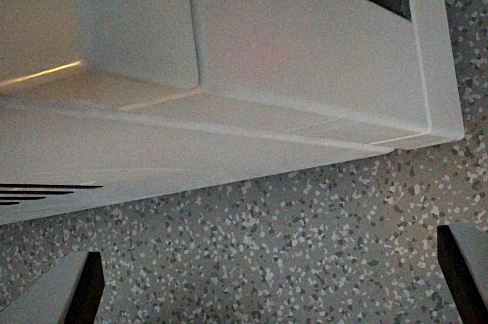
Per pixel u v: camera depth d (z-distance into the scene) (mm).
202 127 286
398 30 353
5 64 199
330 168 455
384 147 411
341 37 303
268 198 471
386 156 441
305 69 276
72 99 216
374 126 328
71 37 190
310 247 459
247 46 247
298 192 463
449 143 426
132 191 444
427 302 429
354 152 401
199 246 490
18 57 197
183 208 496
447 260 156
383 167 442
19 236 553
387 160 441
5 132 247
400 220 436
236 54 241
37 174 339
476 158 420
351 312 447
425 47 378
